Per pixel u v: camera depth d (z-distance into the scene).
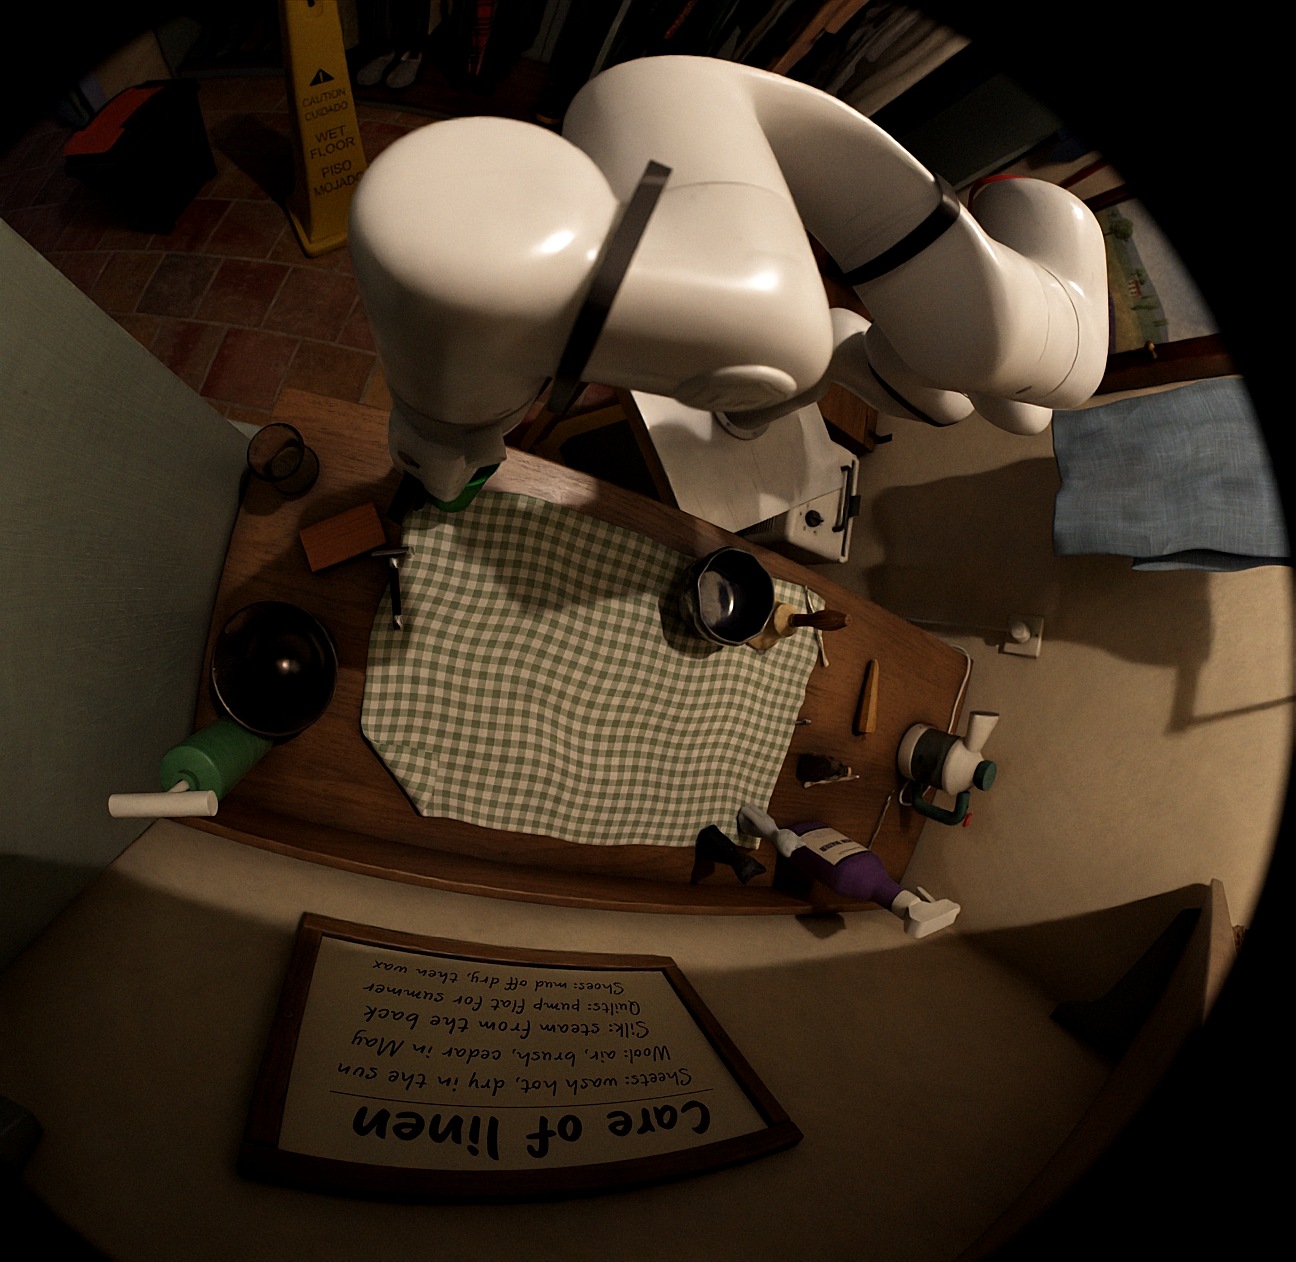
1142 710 0.441
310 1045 0.264
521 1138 0.237
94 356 0.184
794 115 0.100
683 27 0.811
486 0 0.614
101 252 0.933
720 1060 0.346
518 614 0.577
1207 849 0.268
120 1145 0.123
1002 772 0.698
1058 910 0.496
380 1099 0.240
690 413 0.737
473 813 0.595
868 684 0.706
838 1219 0.169
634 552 0.600
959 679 0.794
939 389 0.375
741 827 0.684
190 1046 0.221
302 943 0.361
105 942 0.262
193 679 0.486
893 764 0.768
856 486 1.146
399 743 0.564
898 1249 0.127
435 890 0.552
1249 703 0.242
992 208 0.134
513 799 0.603
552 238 0.093
